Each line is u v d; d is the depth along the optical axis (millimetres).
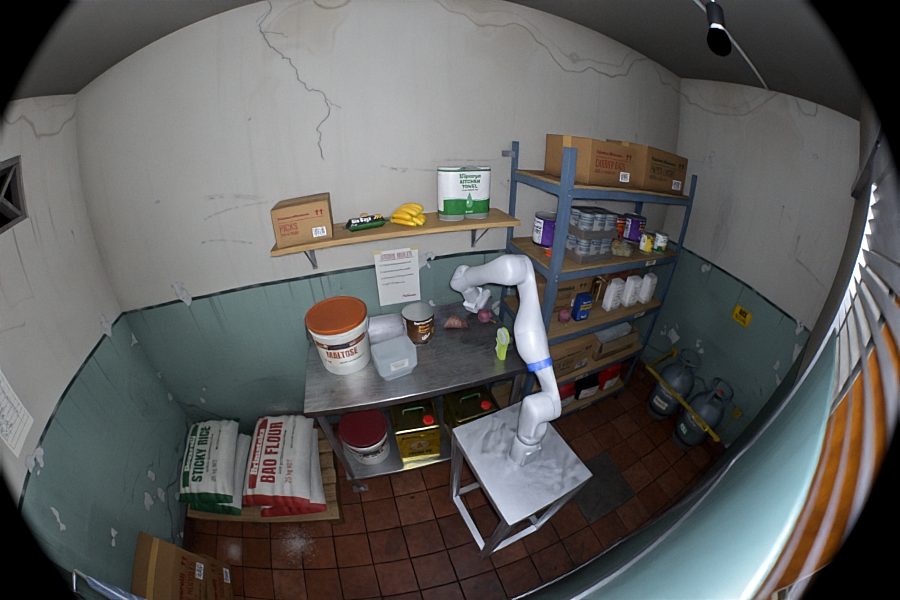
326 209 982
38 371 297
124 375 919
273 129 934
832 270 522
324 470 1505
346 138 1052
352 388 1158
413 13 828
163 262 999
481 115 1150
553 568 1018
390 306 1511
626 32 887
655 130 1405
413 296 1519
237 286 1202
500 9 881
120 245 851
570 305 1523
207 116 792
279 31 715
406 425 1376
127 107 570
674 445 1547
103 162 623
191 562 595
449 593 951
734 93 871
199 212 976
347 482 1543
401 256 1390
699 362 1515
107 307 860
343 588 934
